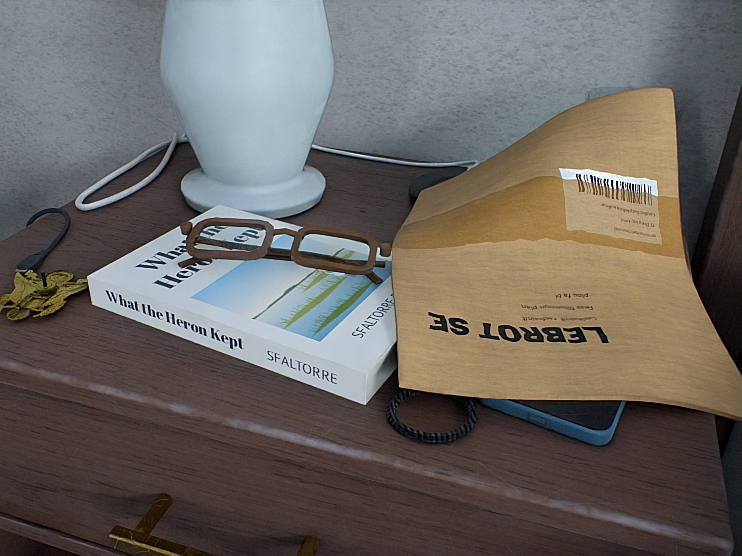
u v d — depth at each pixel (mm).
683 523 326
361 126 768
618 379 398
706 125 663
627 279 485
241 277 465
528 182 511
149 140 858
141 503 449
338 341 406
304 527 412
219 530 437
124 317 457
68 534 493
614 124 536
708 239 641
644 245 508
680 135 674
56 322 449
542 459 359
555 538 358
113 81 835
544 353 417
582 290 471
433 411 389
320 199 628
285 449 372
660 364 415
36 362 412
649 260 503
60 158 911
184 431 405
